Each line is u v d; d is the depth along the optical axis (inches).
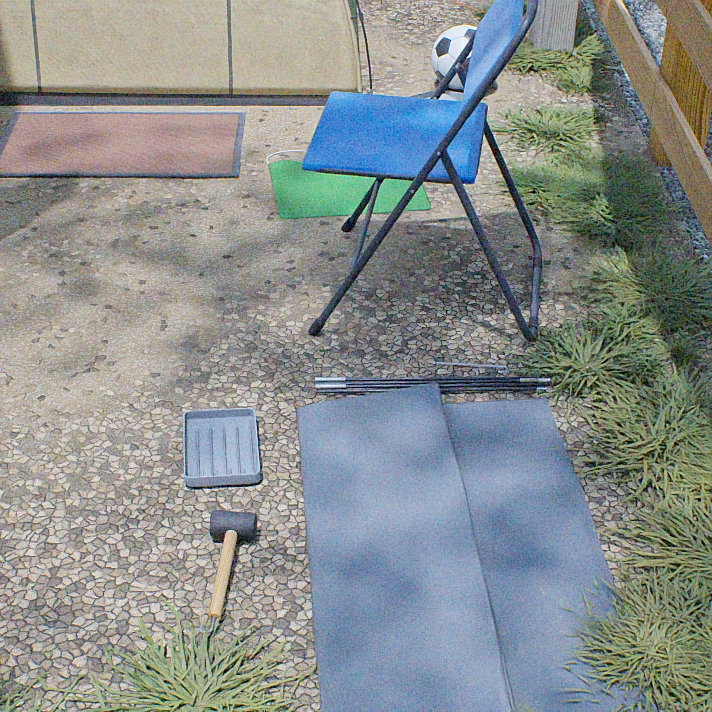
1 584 99.81
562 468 111.54
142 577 100.75
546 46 185.27
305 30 165.04
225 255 139.30
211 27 164.62
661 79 154.01
